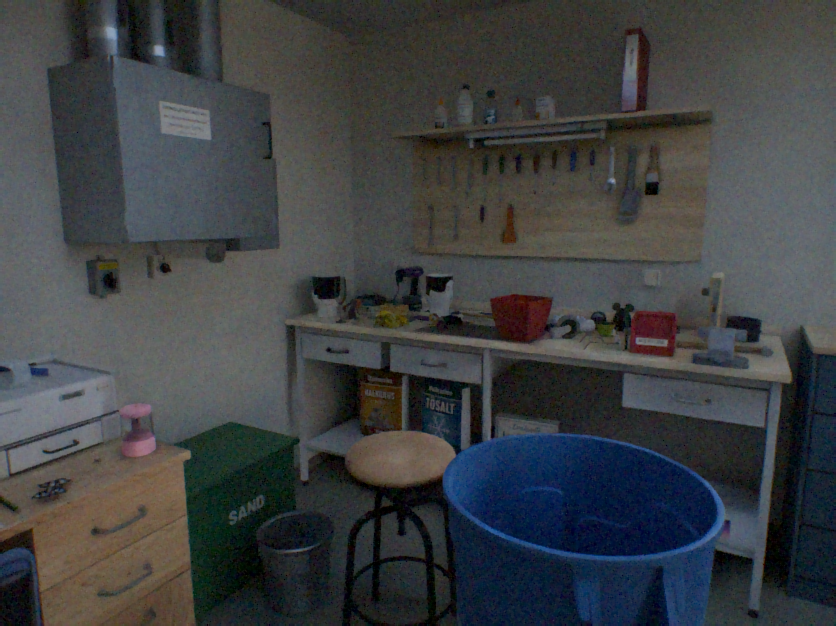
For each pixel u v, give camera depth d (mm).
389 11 2814
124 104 1731
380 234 3297
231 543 2116
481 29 2835
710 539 1104
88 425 1637
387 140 3186
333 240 3233
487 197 2912
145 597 1567
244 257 2661
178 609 1668
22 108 1804
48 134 1876
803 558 2073
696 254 2478
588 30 2592
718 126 2396
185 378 2423
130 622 1532
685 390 2019
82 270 2007
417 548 2434
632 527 1549
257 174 2223
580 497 1642
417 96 3058
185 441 2357
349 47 3222
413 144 3110
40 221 1875
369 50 3162
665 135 2472
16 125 1792
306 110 2955
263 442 2343
